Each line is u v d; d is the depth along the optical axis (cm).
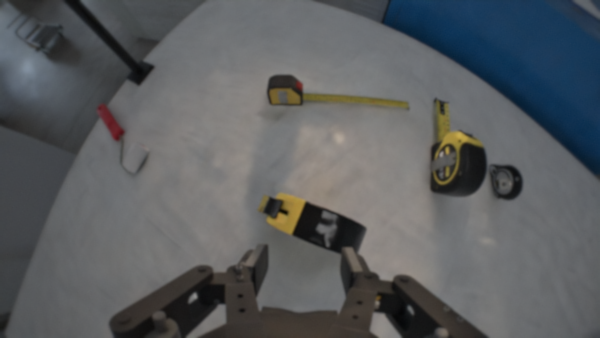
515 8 24.1
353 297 7.0
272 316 6.6
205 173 30.7
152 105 34.7
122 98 35.9
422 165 30.5
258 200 29.5
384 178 30.1
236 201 29.5
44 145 66.8
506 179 25.1
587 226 25.3
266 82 35.0
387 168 30.5
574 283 22.1
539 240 25.7
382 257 27.0
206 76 36.0
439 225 27.8
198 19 42.0
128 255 26.9
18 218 40.6
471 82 35.6
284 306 25.3
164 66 37.6
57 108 137.7
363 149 31.4
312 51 37.1
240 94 34.5
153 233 28.1
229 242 27.9
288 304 25.4
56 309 22.7
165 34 135.7
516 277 24.2
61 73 154.6
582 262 23.1
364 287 8.4
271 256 27.4
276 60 36.5
